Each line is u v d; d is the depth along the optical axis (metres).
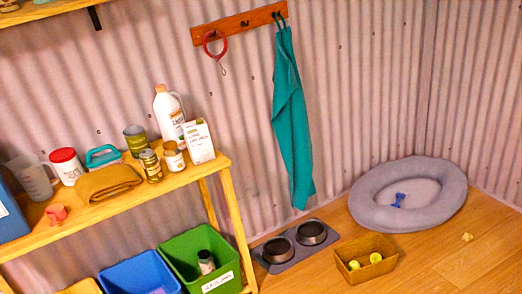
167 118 1.947
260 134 2.488
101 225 2.247
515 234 2.735
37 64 1.739
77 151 1.985
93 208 1.810
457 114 2.903
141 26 1.882
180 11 1.926
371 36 2.555
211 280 2.312
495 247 2.672
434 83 2.941
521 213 2.860
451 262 2.615
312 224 2.898
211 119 2.265
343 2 2.345
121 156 2.009
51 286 2.254
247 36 2.161
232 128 2.375
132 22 1.847
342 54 2.520
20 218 1.678
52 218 1.719
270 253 2.753
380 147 3.095
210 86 2.188
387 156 3.166
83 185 1.836
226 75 2.199
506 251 2.643
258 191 2.693
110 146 1.973
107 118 1.990
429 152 3.278
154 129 2.145
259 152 2.536
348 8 2.378
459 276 2.537
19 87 1.742
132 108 2.031
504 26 2.401
